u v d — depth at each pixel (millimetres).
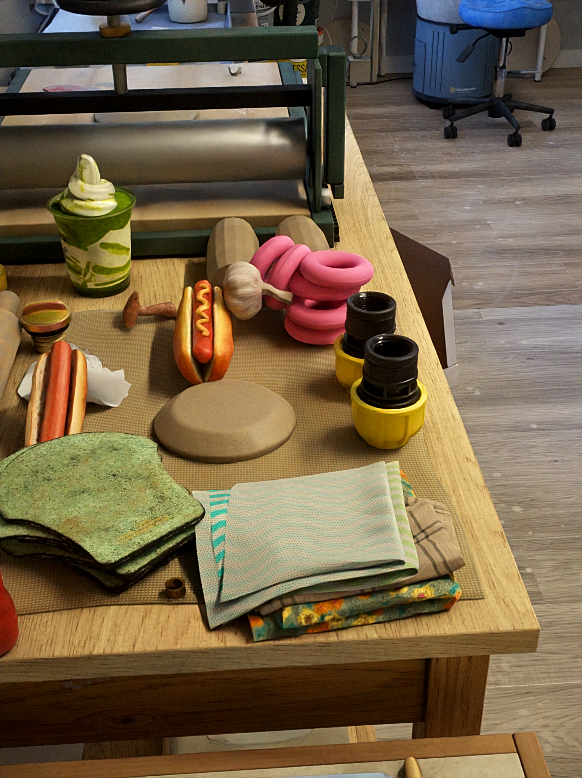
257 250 1056
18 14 2593
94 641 706
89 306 1136
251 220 1240
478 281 3132
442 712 787
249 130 1230
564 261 3247
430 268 2496
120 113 1526
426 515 754
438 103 4631
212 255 1130
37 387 903
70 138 1219
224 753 723
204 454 876
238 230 1162
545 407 2530
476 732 802
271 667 715
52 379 899
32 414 883
